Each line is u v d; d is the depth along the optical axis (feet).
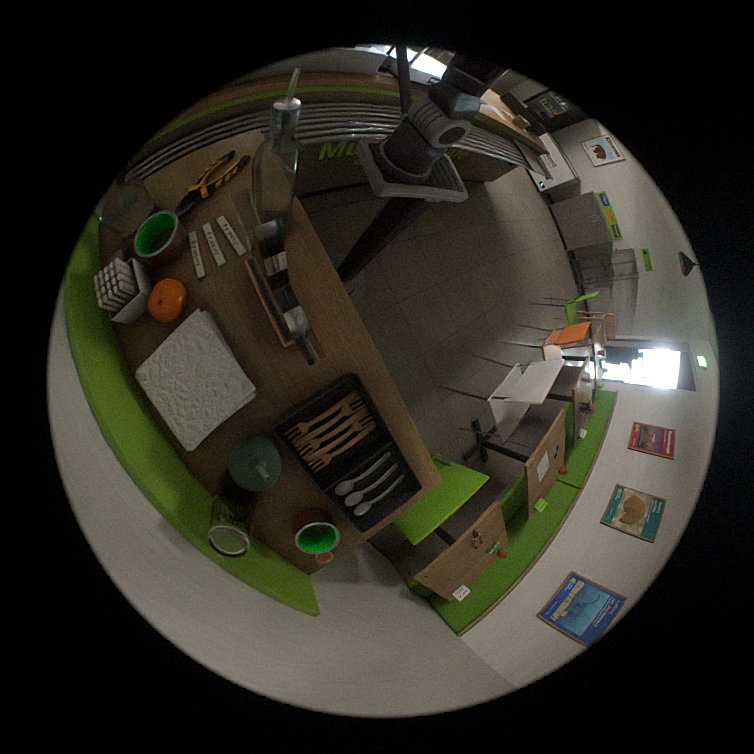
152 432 0.755
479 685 0.848
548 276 7.899
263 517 1.143
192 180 0.687
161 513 0.562
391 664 0.860
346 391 1.307
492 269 6.003
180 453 0.903
